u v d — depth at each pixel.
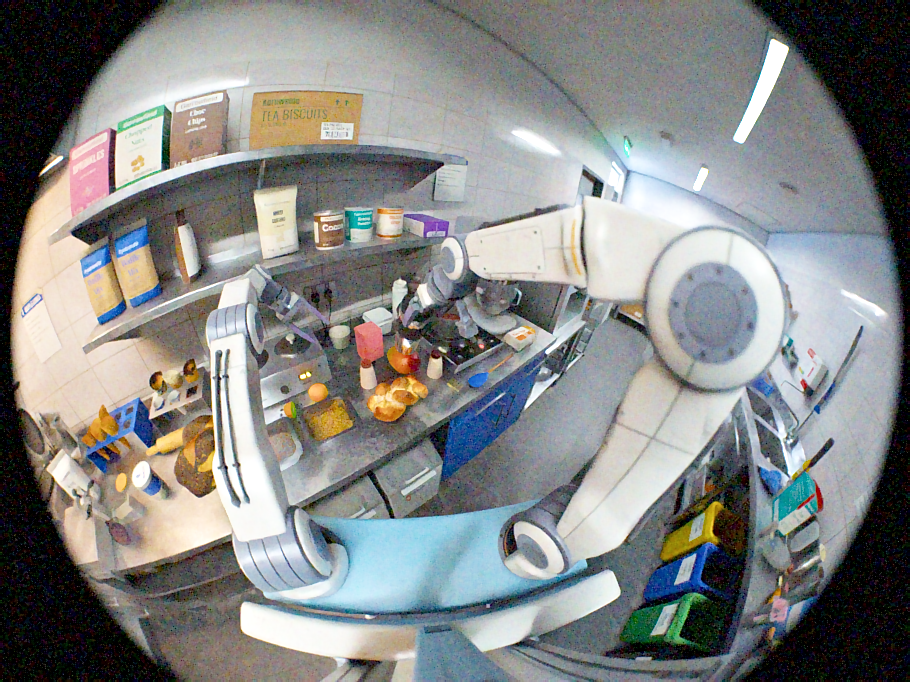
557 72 1.003
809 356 0.614
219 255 0.593
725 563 0.440
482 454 1.651
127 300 0.330
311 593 0.173
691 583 0.444
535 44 0.734
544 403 2.123
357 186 0.870
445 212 1.258
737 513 0.765
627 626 0.529
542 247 0.199
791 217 0.771
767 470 0.474
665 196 2.850
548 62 0.903
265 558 0.144
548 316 1.459
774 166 0.487
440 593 0.242
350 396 0.834
